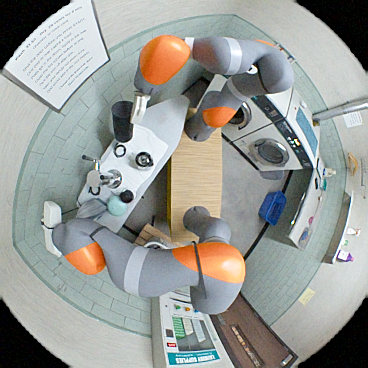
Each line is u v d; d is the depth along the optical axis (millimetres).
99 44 195
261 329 592
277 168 1411
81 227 240
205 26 457
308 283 684
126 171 740
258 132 1151
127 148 734
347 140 592
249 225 1951
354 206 547
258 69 265
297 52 393
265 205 1866
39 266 274
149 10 156
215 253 236
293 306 622
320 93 570
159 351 229
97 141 718
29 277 164
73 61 174
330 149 959
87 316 266
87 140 607
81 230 234
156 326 411
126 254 239
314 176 1121
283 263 1222
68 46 103
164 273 215
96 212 561
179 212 991
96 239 236
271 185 2014
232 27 556
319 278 593
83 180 825
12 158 153
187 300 805
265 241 1781
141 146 750
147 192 1622
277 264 1297
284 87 248
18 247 208
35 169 306
